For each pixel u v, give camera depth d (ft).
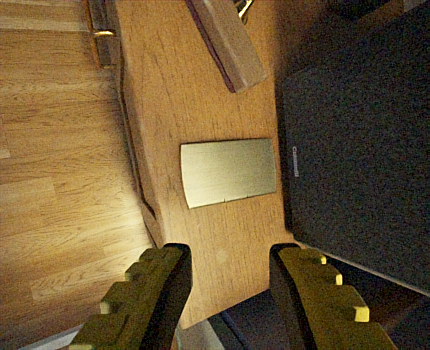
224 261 0.757
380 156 0.523
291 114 0.773
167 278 0.266
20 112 2.068
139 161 1.421
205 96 0.739
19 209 2.055
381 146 0.519
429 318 0.706
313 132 0.694
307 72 0.696
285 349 0.689
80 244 2.239
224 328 0.865
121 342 0.180
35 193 2.103
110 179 2.352
